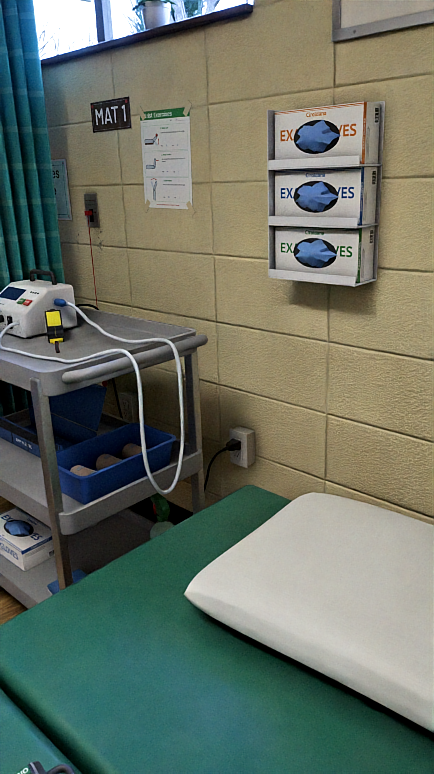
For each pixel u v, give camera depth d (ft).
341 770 2.665
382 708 2.964
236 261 5.775
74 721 2.953
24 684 3.190
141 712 2.990
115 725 2.924
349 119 4.349
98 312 6.088
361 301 4.973
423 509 5.085
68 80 6.758
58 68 6.821
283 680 3.148
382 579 3.249
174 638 3.461
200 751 2.776
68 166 7.163
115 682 3.173
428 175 4.340
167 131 5.940
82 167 6.989
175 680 3.172
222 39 5.231
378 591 3.165
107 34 6.728
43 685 3.171
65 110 6.930
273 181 4.933
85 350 5.135
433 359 4.677
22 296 5.685
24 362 4.856
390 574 3.281
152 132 6.081
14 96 6.379
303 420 5.722
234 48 5.172
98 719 2.959
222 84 5.353
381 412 5.118
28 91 6.468
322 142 4.503
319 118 4.506
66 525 4.594
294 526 3.811
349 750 2.756
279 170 4.862
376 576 3.276
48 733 2.998
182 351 4.704
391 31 4.255
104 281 7.268
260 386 5.984
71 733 2.901
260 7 4.903
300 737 2.827
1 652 3.403
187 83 5.618
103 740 2.848
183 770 2.690
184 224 6.116
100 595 3.841
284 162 4.738
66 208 7.380
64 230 7.555
